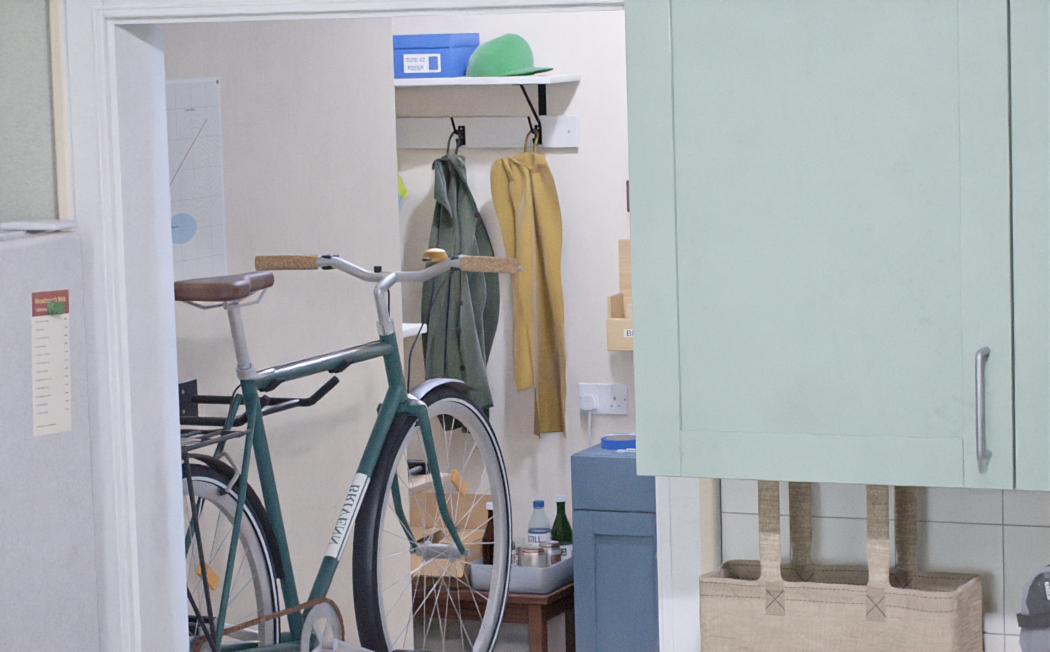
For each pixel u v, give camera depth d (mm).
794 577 4122
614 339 8326
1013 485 3723
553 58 8433
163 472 4688
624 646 8198
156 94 4650
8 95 4625
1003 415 3715
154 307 4656
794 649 3997
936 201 3728
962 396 3742
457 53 8377
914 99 3725
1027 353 3695
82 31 4539
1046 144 3656
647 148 3865
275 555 5674
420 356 8704
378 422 6075
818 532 4166
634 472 8121
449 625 8763
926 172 3729
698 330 3873
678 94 3849
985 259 3703
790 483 4109
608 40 8361
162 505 4687
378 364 6802
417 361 8709
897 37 3725
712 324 3865
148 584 4653
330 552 5888
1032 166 3666
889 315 3768
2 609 4340
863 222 3769
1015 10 3653
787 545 4187
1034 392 3696
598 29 8370
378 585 6046
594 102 8399
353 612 6711
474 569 8348
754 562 4154
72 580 4508
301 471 6477
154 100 4645
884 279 3766
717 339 3864
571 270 8483
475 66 8312
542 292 8480
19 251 4364
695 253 3863
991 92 3677
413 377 8720
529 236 8394
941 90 3710
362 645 6059
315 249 6518
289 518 6431
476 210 8483
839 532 4154
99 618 4643
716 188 3842
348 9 4356
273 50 6332
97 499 4621
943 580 4032
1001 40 3664
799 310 3815
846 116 3762
